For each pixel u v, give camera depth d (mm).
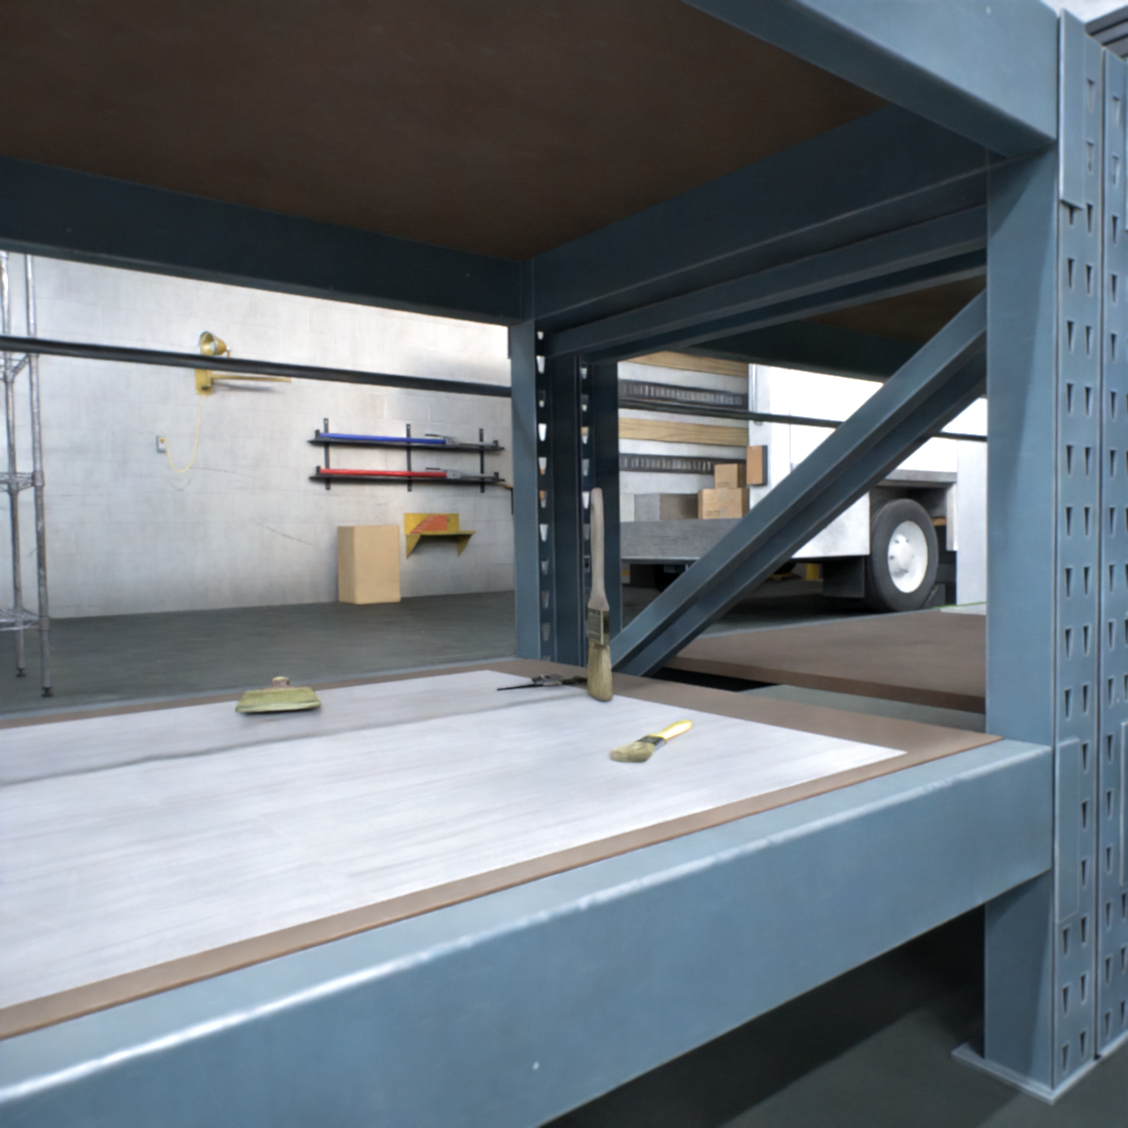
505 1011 423
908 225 932
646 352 1296
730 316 1157
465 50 739
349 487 7109
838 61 598
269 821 580
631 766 702
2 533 5706
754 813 589
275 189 1026
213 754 765
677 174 1002
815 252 1008
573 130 889
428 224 1149
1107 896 824
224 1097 345
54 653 3999
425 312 1248
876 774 672
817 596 6681
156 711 964
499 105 835
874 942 603
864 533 4824
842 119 875
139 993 365
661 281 1114
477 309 1271
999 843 701
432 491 7556
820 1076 805
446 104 831
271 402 6720
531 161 961
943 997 937
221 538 6523
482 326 7813
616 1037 465
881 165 861
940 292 1522
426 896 457
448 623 5078
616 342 1225
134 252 1001
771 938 538
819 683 1138
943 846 652
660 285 1132
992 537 791
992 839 695
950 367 852
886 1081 796
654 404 1541
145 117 846
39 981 373
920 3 609
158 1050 330
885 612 5203
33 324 2823
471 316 1275
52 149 912
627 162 968
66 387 5903
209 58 745
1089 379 777
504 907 444
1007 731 787
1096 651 798
